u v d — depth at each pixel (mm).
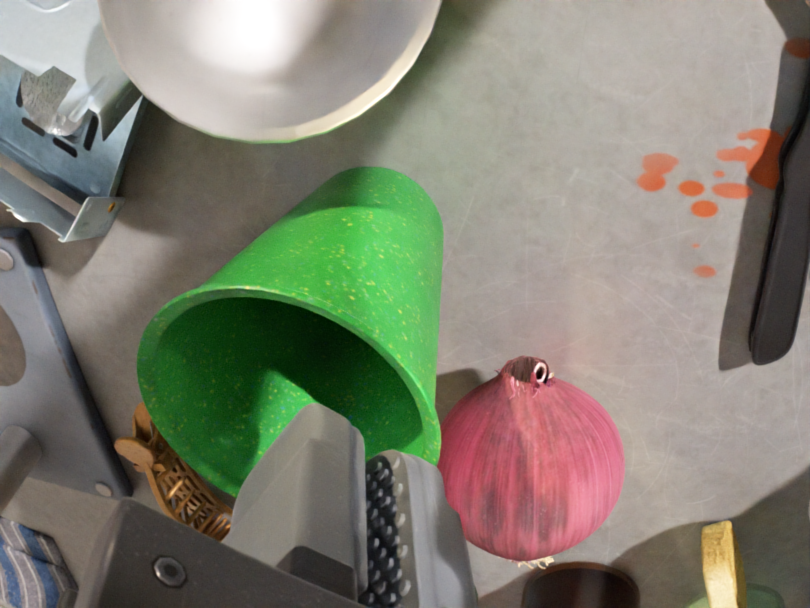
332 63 220
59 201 301
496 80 231
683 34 207
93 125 274
